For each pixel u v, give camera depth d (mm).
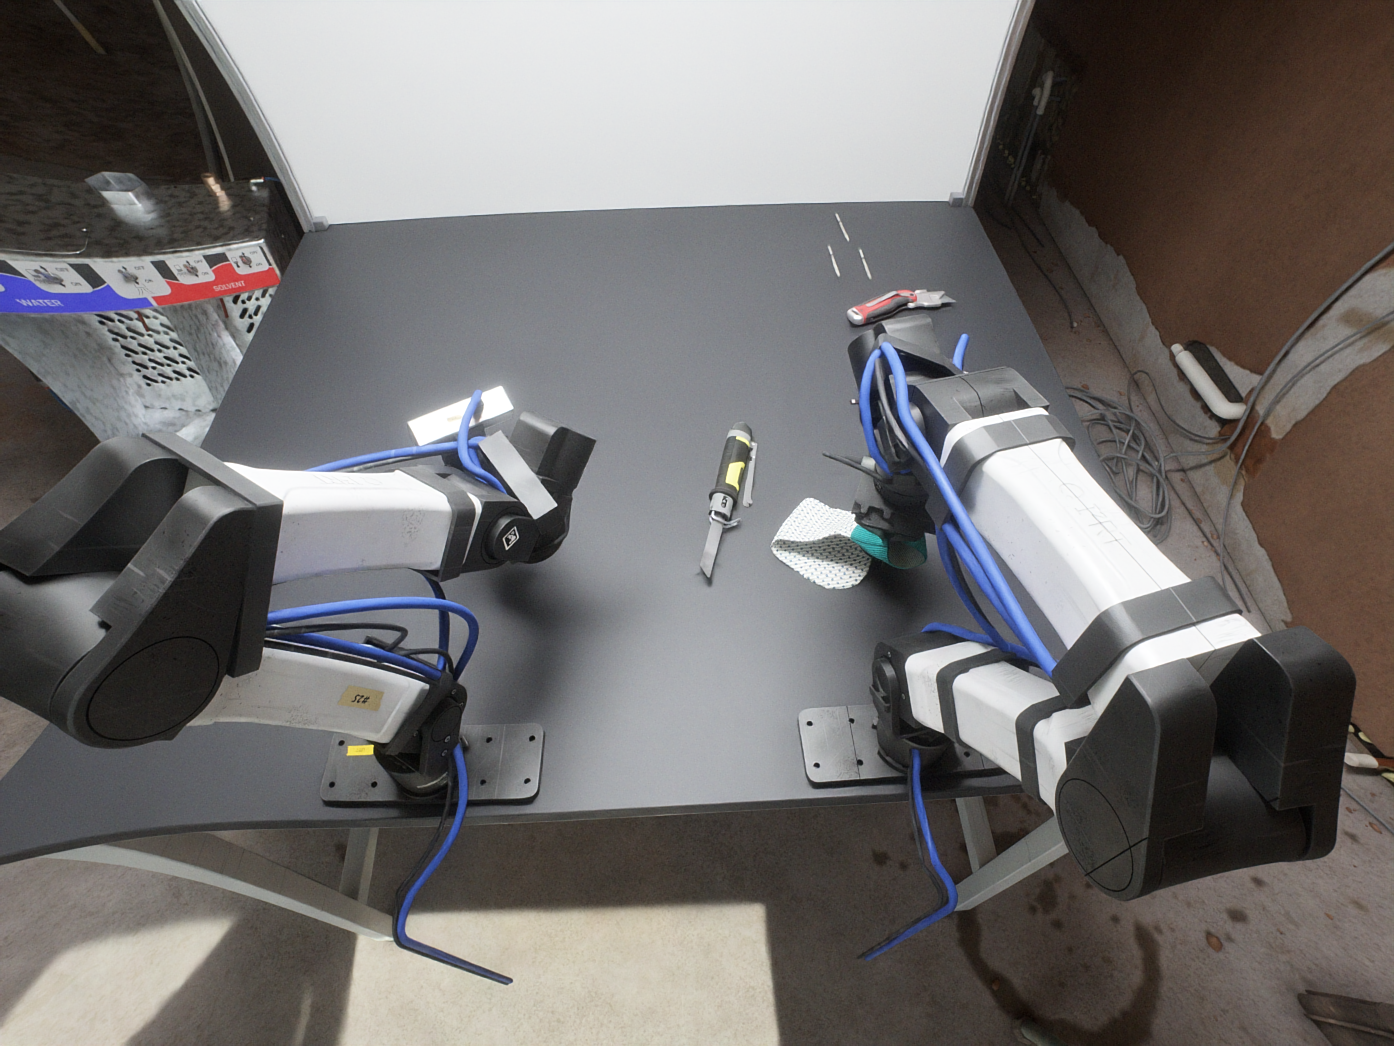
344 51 1011
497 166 1156
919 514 614
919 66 1063
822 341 1025
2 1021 1320
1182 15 2043
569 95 1075
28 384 2241
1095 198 2397
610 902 1385
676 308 1070
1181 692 285
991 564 394
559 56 1029
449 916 1368
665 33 1013
